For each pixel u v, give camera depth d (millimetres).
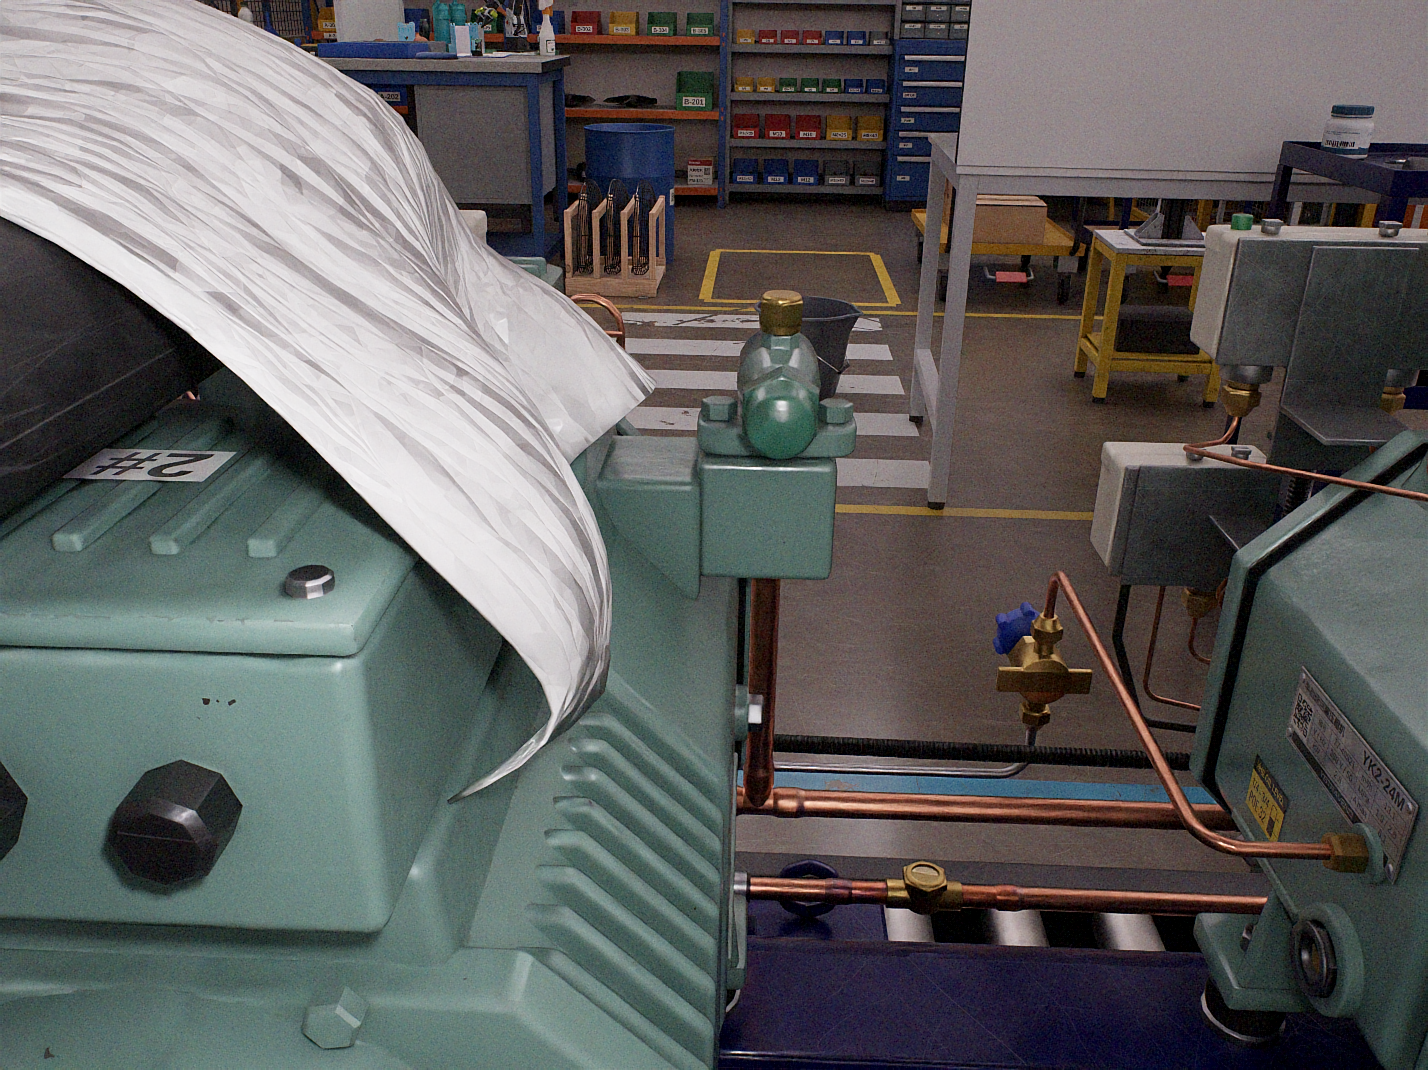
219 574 216
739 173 7332
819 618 2325
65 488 251
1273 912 544
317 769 215
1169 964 710
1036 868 1255
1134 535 640
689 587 495
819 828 1727
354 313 246
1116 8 2362
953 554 2609
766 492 483
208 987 258
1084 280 5329
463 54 4999
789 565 496
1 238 182
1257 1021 581
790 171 7483
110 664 209
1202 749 617
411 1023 257
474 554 233
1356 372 599
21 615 203
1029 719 727
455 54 4580
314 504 242
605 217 4852
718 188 7083
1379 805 452
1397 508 530
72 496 249
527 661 239
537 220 4778
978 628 2296
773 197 7544
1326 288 583
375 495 216
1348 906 476
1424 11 2316
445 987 258
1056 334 4420
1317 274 581
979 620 2326
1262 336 597
